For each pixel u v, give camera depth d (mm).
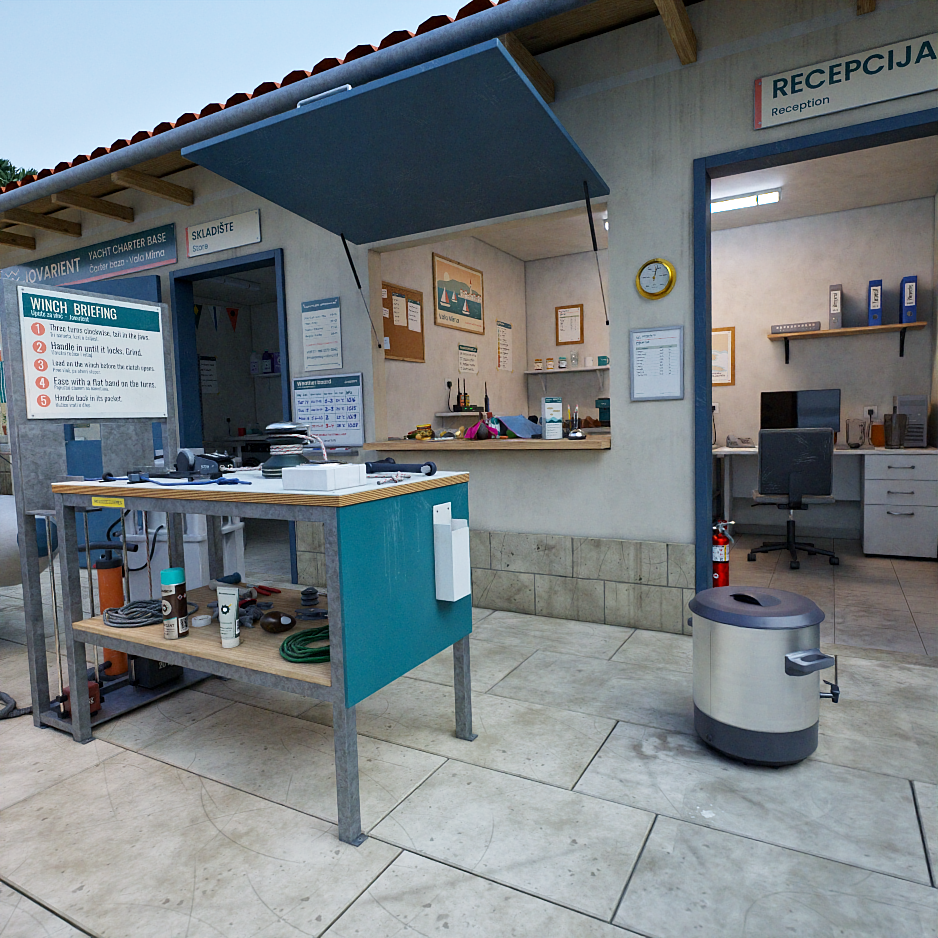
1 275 5525
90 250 4892
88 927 1316
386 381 4241
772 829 1560
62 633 3249
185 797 1770
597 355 5849
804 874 1406
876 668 2504
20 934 1303
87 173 3824
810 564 4218
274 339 7756
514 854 1498
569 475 3181
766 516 5271
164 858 1521
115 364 2425
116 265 4755
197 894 1400
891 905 1311
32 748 2071
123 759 1984
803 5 2551
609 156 2964
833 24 2508
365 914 1330
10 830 1646
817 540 4985
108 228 4786
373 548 1594
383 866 1473
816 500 4085
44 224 4717
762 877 1401
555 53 3049
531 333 6143
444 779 1820
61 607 3744
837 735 1998
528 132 2412
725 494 5114
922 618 3076
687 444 2897
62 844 1584
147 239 4562
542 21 2700
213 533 2540
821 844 1501
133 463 2492
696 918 1293
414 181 2830
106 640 1983
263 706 2331
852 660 2591
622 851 1497
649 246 2909
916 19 2382
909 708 2162
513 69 2044
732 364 5297
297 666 1634
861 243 4808
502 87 2139
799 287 5027
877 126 2444
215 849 1548
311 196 3003
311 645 1787
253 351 7699
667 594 2971
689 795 1709
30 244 5230
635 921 1290
